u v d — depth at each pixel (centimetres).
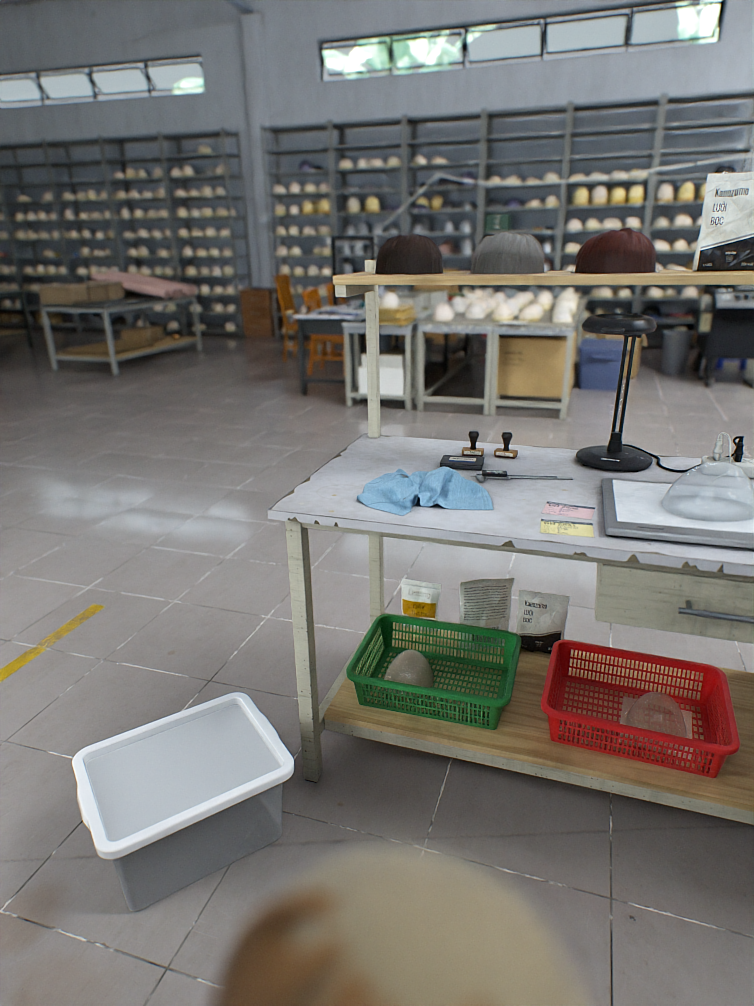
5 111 1089.7
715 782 155.3
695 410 556.3
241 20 919.6
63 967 136.2
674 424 516.3
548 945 27.5
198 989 131.6
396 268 165.4
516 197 901.2
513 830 164.9
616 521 135.6
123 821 143.9
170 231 1014.4
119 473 426.3
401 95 901.2
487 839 162.5
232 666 230.0
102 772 157.2
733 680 190.4
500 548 138.8
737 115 798.5
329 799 174.8
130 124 1032.3
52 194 1065.3
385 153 932.8
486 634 196.6
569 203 884.2
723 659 229.9
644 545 129.7
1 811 173.5
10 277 1201.1
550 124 859.7
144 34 978.3
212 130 996.3
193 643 243.7
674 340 690.0
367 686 189.2
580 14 820.7
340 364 793.6
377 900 27.2
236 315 1090.2
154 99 1007.1
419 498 155.2
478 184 859.4
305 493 159.4
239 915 145.5
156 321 1140.5
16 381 719.3
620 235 149.9
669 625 133.3
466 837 163.2
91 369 783.4
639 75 813.8
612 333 140.3
